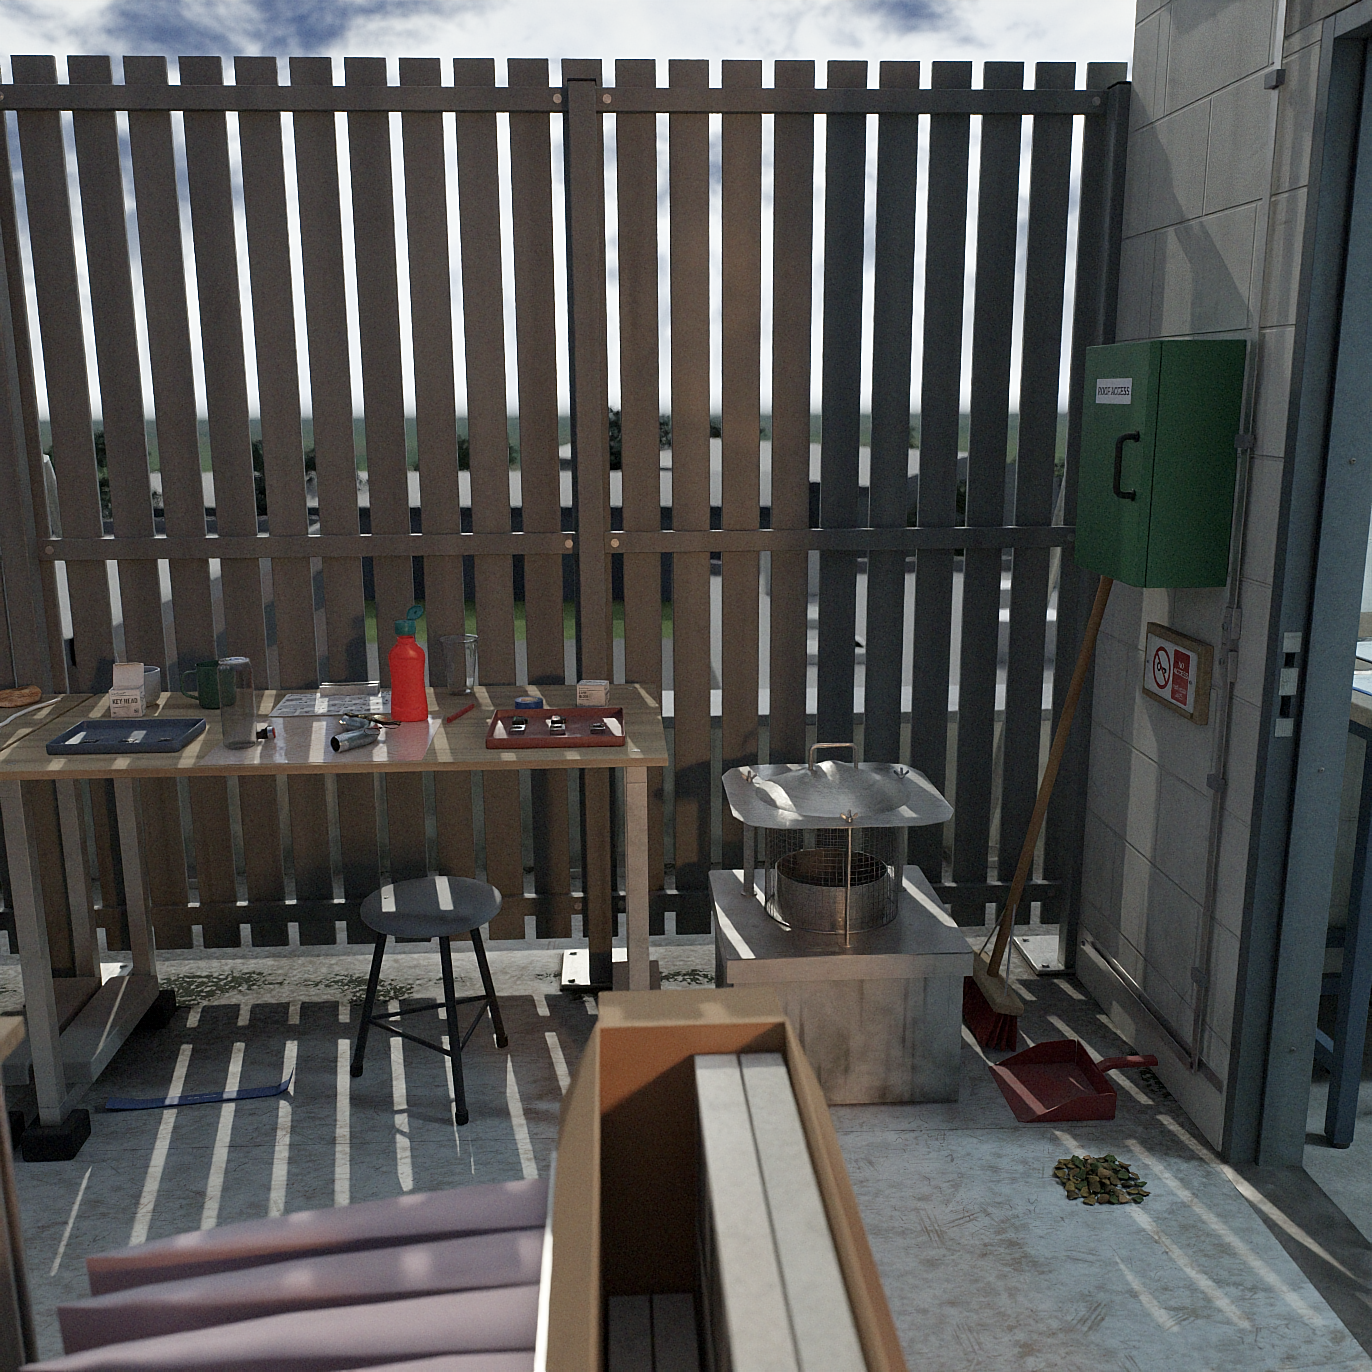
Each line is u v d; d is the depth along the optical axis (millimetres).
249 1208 2457
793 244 3070
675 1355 1459
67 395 3053
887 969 2723
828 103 2980
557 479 3157
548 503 3168
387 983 3388
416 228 3017
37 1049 2588
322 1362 1235
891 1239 2355
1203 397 2454
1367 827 2482
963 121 3033
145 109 2910
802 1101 1374
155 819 3282
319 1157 2620
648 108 2961
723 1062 1478
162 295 3017
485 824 3332
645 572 3217
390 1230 1411
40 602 3099
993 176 3062
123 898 3321
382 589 3190
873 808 2765
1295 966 2470
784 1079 1441
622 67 2967
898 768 3083
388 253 3025
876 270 3094
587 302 2985
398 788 3299
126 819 3061
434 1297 1301
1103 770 3192
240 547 3120
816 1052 2771
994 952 3119
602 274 3061
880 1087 2797
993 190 3069
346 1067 2968
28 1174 2569
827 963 2712
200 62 2917
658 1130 1522
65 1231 2394
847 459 3185
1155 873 2896
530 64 2955
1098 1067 2824
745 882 3044
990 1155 2611
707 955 3543
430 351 3077
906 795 2859
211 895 3332
